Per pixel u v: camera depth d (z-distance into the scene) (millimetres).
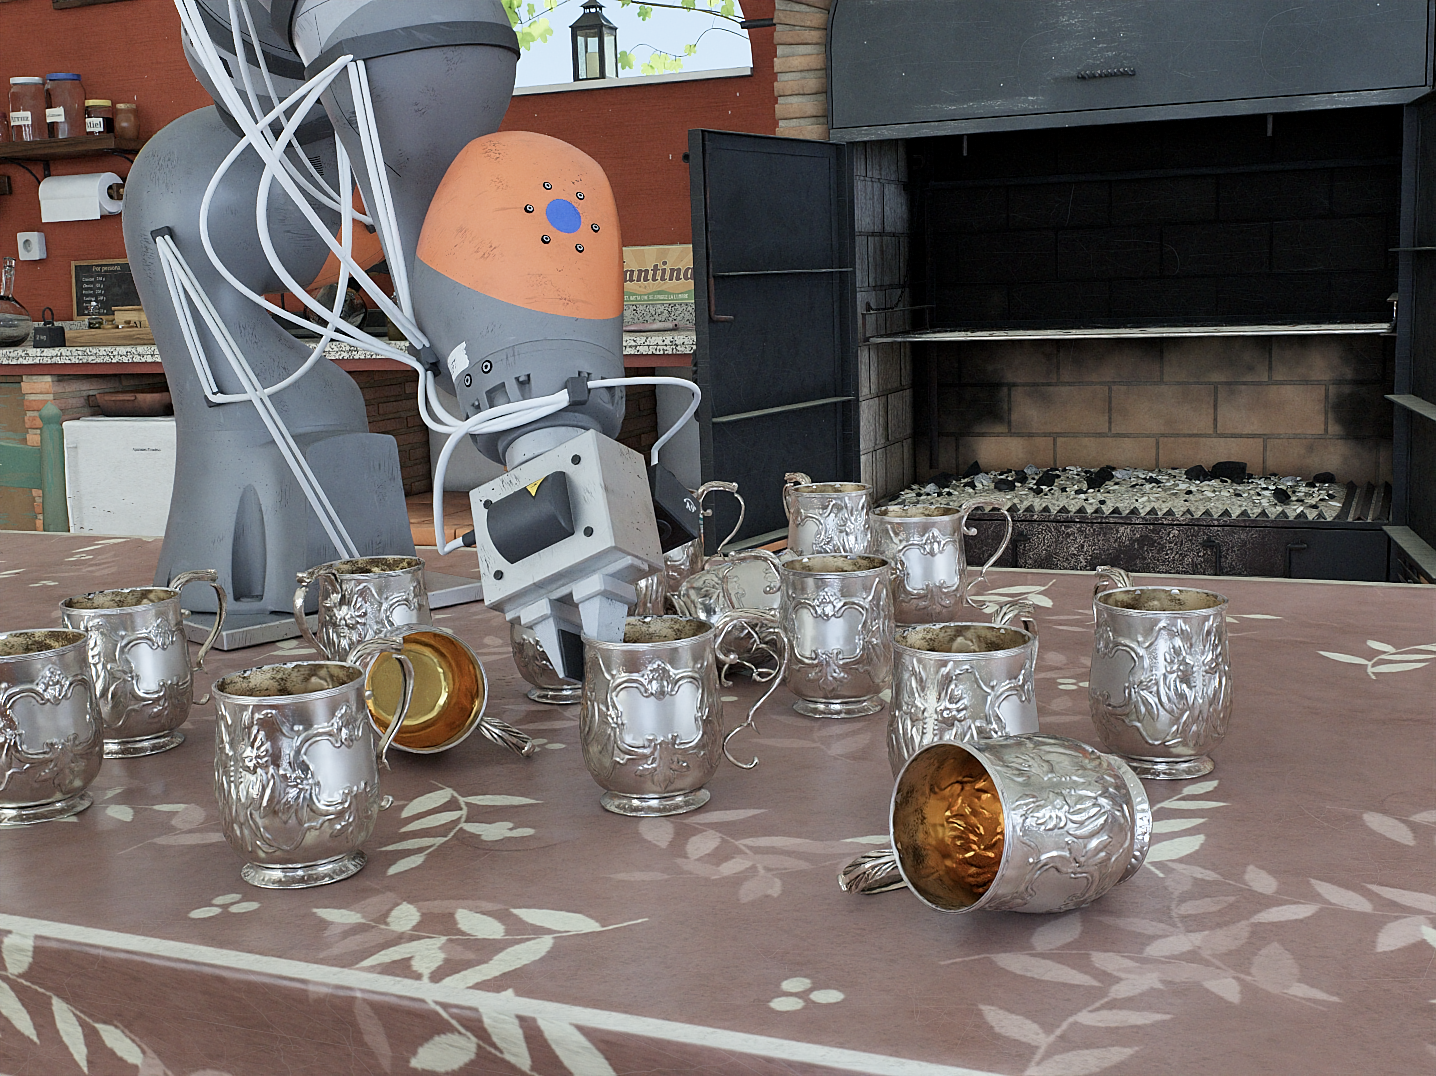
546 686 1154
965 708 841
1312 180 3355
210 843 891
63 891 814
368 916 772
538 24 4353
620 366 999
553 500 923
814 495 1446
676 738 894
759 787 954
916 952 715
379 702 1077
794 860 834
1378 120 3289
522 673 1162
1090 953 708
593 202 1013
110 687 1044
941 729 845
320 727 801
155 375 4485
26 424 4201
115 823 931
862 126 3158
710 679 912
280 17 1067
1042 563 3212
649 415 4110
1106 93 2955
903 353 3678
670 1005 658
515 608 960
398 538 1469
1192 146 3435
